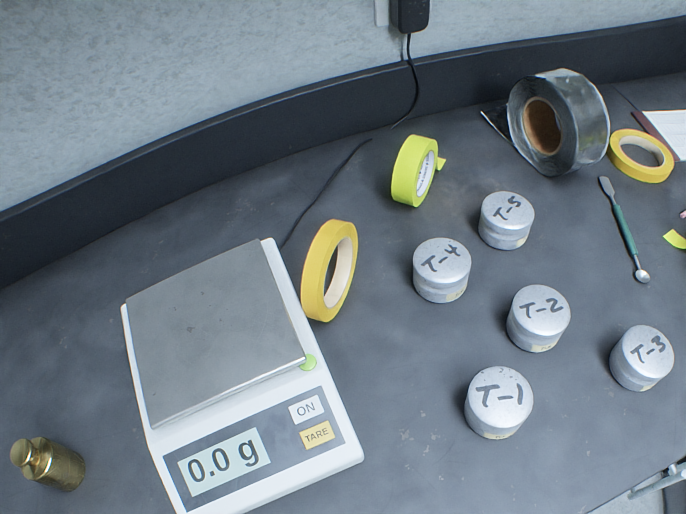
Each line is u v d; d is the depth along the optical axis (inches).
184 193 23.13
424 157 20.17
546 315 18.95
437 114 25.52
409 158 19.81
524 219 20.56
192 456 16.67
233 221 22.70
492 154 24.37
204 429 16.77
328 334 20.59
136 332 17.21
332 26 18.57
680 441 19.25
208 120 20.14
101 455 18.78
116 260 22.08
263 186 23.48
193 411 16.42
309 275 17.21
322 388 17.40
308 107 21.72
